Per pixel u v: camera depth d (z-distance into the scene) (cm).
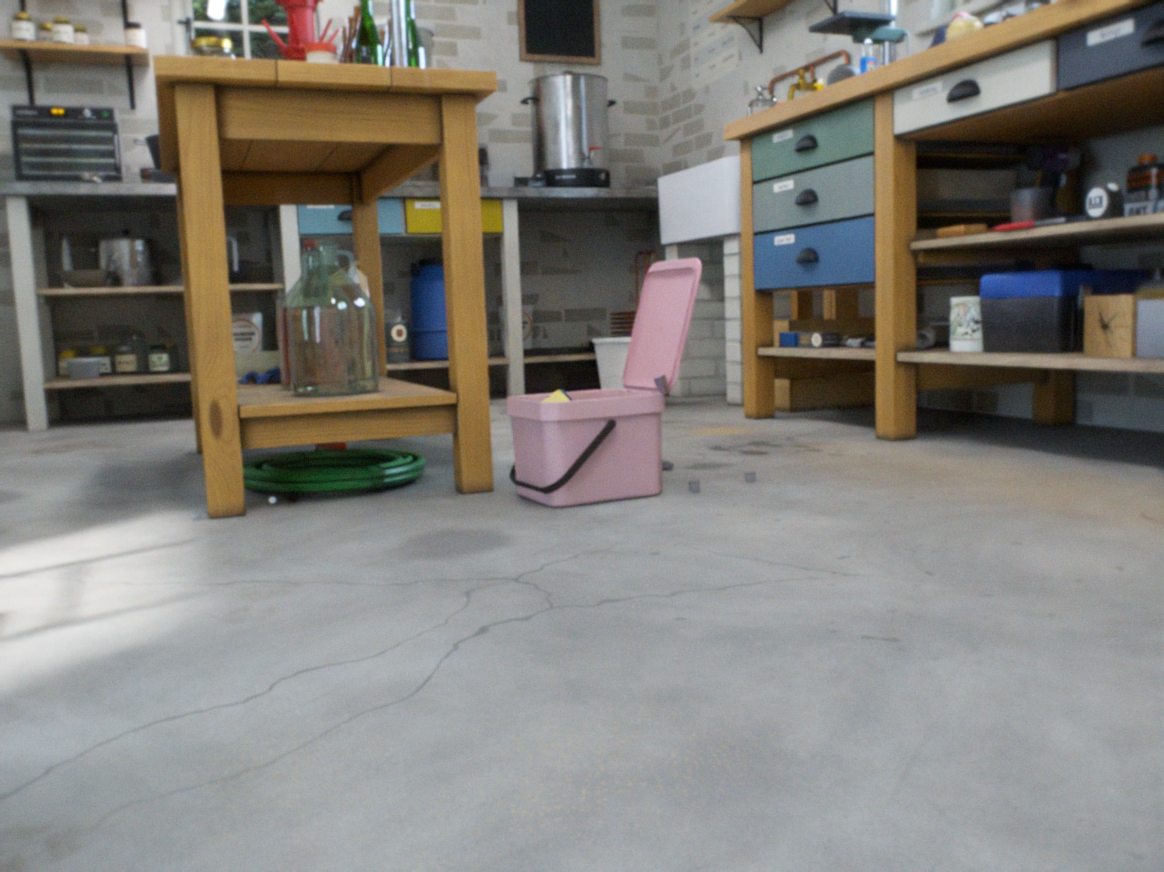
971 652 102.3
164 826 72.6
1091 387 277.0
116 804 76.2
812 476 210.9
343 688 98.7
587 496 188.1
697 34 461.9
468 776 78.8
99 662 109.1
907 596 122.6
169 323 433.2
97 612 128.5
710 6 449.4
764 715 88.4
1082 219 227.1
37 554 163.4
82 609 130.1
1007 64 215.4
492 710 91.8
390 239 424.6
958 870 63.3
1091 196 204.2
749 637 109.5
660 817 71.3
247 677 102.7
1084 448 235.7
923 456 232.5
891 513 171.1
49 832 72.3
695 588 129.5
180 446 305.5
